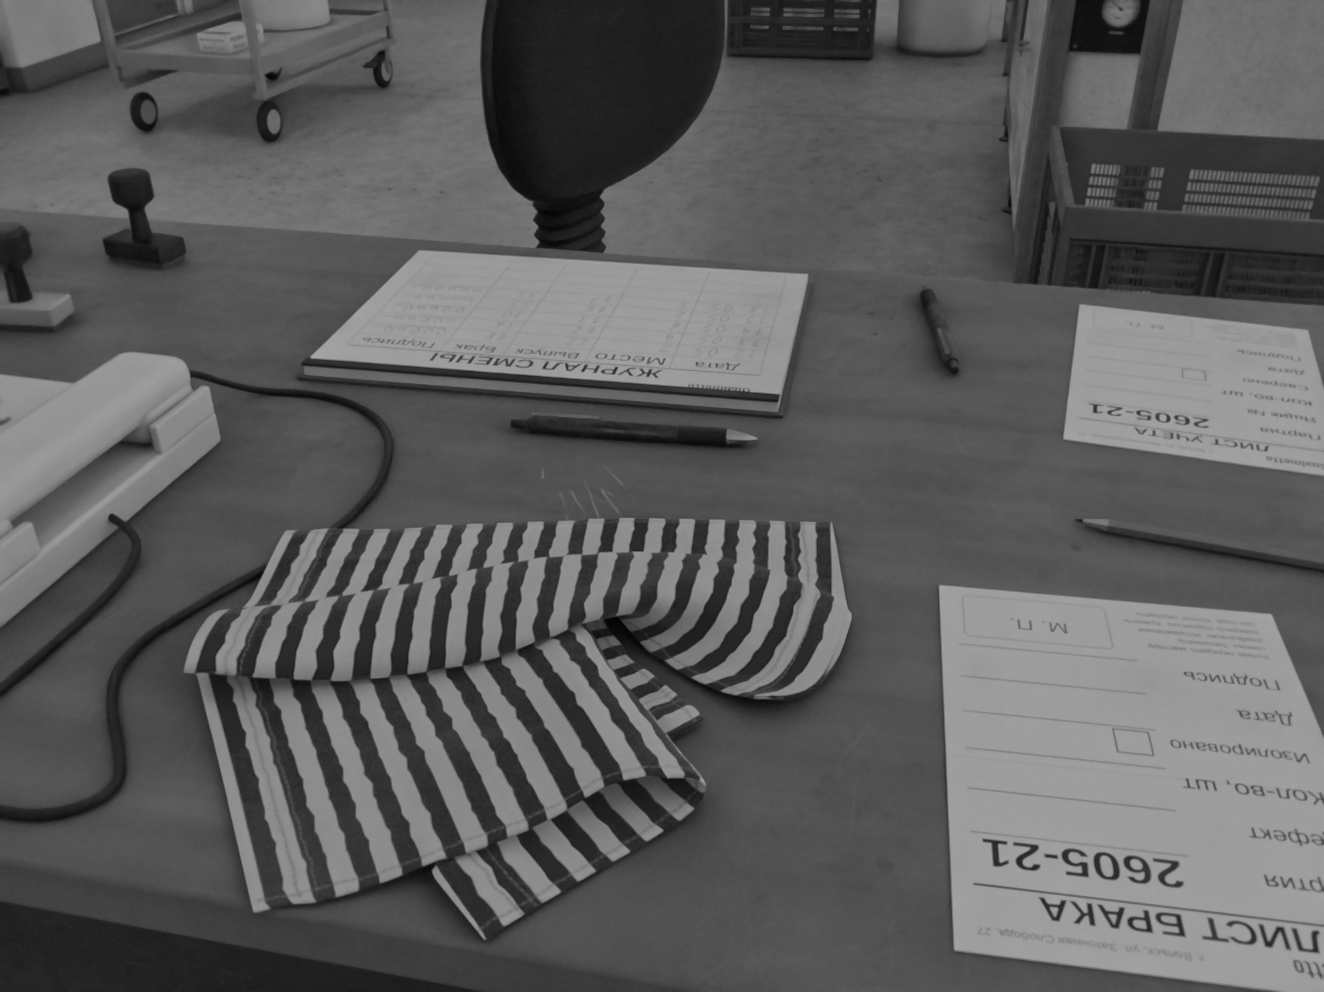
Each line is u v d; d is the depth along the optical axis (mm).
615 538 614
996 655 539
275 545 616
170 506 648
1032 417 733
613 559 549
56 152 3934
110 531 621
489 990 419
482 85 1165
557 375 762
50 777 477
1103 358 801
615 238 3234
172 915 436
